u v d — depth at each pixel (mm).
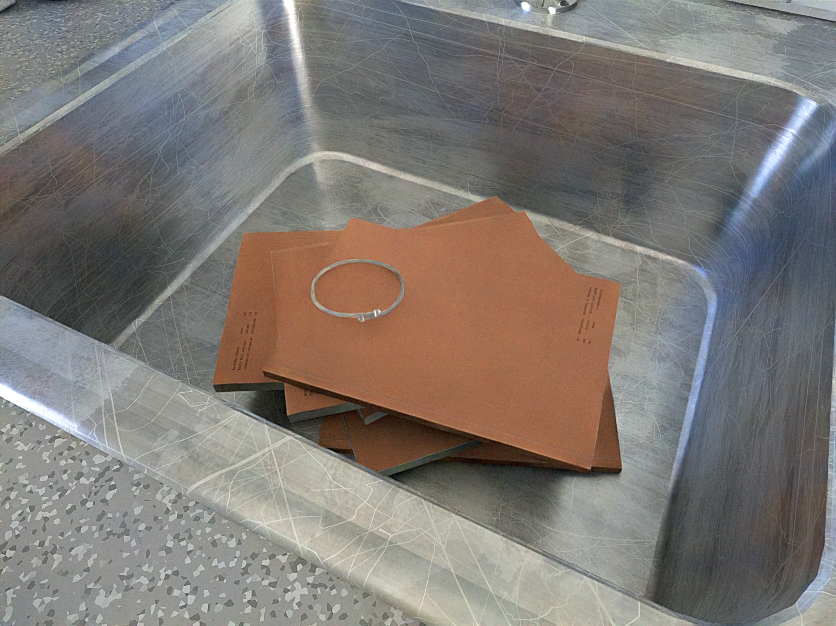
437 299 408
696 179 476
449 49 494
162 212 477
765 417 308
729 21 459
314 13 525
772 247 417
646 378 454
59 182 389
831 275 301
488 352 380
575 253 539
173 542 210
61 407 239
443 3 476
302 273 439
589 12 467
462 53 492
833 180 354
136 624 193
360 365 374
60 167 387
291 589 200
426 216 569
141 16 463
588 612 194
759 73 410
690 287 513
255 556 207
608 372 444
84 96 389
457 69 503
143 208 458
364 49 530
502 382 366
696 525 339
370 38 520
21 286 384
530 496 395
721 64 418
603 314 401
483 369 372
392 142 587
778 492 261
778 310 354
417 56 512
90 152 403
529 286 417
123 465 228
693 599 299
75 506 218
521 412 354
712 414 394
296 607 197
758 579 245
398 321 396
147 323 485
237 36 494
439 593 196
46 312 406
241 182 553
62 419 237
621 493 396
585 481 401
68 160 390
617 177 506
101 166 414
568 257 535
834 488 223
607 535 379
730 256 488
